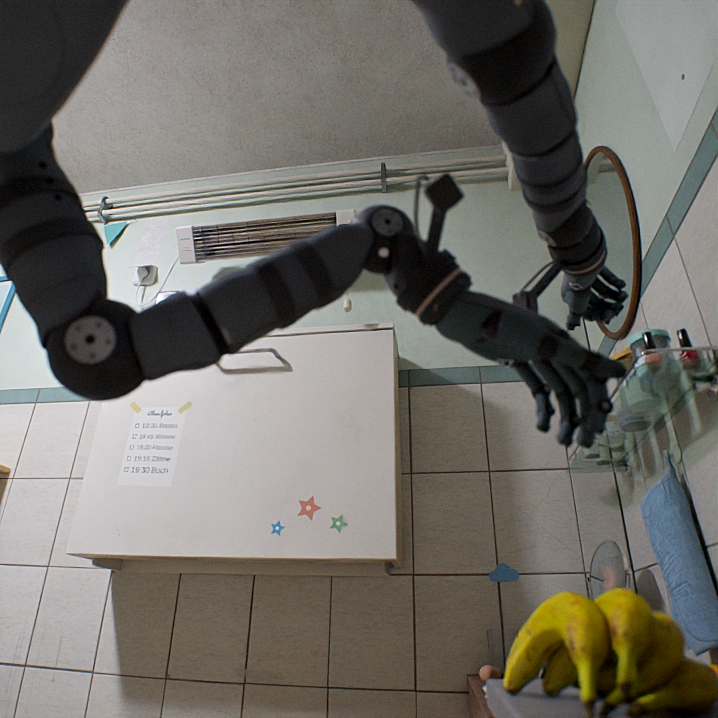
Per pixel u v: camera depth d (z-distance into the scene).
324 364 1.362
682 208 0.875
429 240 0.422
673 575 0.836
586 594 1.190
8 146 0.316
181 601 1.324
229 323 0.410
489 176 1.826
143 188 2.088
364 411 1.284
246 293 0.414
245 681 1.217
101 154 1.953
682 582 0.820
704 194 0.799
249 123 1.828
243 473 1.258
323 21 1.505
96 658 1.289
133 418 1.376
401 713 1.138
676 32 0.836
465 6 0.328
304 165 1.991
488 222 1.733
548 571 1.226
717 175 0.756
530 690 0.456
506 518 1.297
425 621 1.218
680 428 0.932
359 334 1.387
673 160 0.894
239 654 1.246
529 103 0.392
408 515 1.338
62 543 1.446
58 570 1.411
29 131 0.306
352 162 1.961
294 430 1.290
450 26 0.345
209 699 1.209
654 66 0.931
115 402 1.409
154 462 1.308
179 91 1.716
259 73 1.657
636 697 0.384
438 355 1.535
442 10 0.336
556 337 0.418
